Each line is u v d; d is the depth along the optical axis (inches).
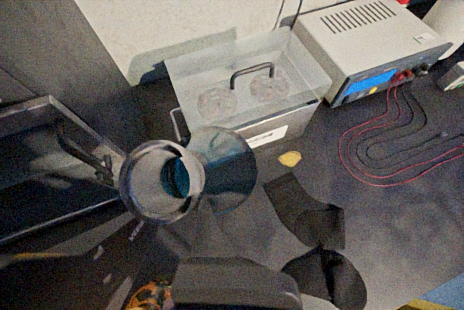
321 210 16.18
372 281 14.21
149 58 20.36
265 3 19.94
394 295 13.85
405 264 14.61
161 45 19.69
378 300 13.75
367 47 18.05
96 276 2.95
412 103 20.53
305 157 18.25
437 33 20.05
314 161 18.07
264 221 16.01
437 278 14.22
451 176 17.28
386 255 14.87
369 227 15.69
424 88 21.31
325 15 20.05
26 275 2.08
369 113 20.11
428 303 14.99
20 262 2.02
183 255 15.10
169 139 19.27
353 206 16.38
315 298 13.86
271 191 16.78
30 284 2.12
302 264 14.39
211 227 3.37
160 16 17.51
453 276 14.25
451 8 18.43
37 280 2.18
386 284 14.12
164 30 18.61
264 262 14.82
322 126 19.58
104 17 16.11
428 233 15.44
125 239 3.52
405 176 17.35
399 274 14.36
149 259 15.03
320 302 13.76
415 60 17.81
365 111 20.22
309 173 17.61
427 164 17.77
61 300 2.46
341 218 15.25
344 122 19.72
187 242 15.47
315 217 15.80
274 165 17.98
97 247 2.94
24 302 2.06
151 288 10.03
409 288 14.00
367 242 15.25
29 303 2.11
